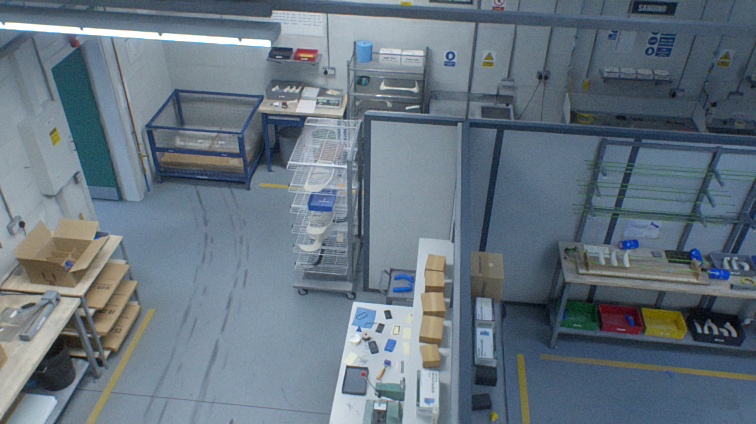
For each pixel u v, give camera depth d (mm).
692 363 5823
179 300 6311
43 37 5537
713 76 7400
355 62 7679
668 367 5778
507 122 5205
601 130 5130
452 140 5322
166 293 6384
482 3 7175
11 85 5174
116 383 5512
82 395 5410
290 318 6149
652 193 5425
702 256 5623
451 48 7523
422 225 5886
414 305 4067
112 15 3225
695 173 5269
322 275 6638
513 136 5240
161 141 8069
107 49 6599
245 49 7807
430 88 7854
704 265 5528
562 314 5648
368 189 5705
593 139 5181
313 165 5566
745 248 5661
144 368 5644
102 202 7560
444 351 3773
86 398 5387
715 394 5558
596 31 7211
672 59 7331
